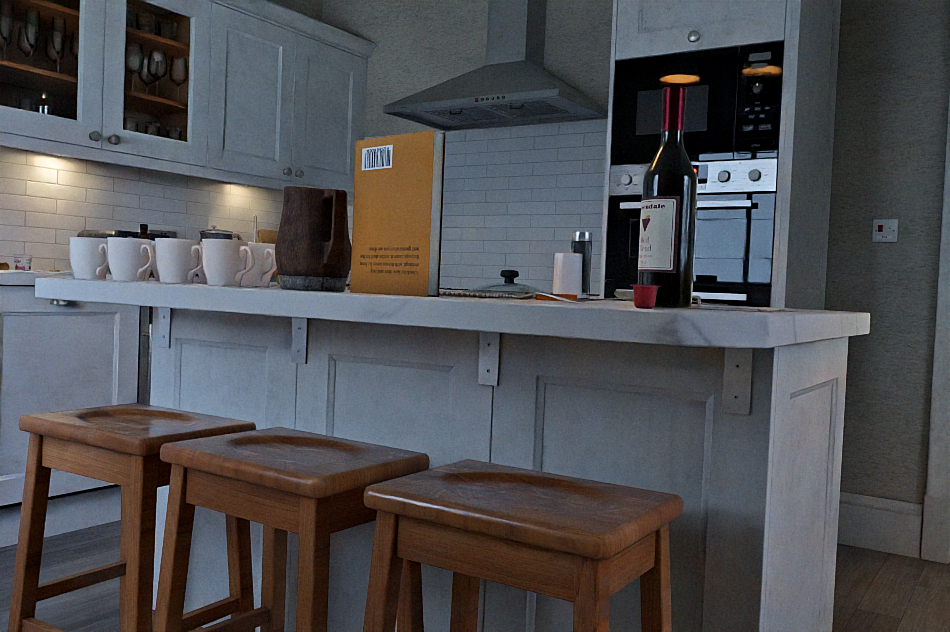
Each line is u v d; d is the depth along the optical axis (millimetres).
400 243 1332
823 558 1628
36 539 1629
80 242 1784
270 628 1598
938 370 3103
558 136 3961
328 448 1471
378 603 1168
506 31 3916
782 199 2807
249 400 1817
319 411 1695
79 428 1524
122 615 1840
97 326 3044
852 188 3279
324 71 4338
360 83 4556
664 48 3025
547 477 1273
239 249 1611
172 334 1941
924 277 3146
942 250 3093
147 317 3204
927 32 3137
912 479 3172
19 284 2774
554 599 1419
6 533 2852
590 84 3879
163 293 1488
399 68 4479
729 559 1251
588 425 1384
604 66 3841
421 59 4400
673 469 1306
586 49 3889
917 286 3159
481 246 4197
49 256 3525
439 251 1304
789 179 2795
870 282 3246
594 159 3864
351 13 4658
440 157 1296
